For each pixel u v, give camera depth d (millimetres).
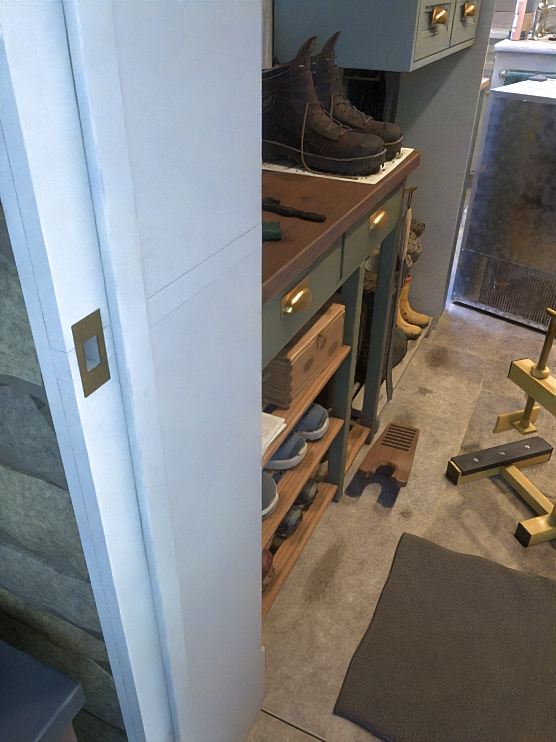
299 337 1188
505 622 1353
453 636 1324
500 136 2251
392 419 1974
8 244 431
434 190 2199
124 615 603
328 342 1275
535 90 2208
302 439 1352
